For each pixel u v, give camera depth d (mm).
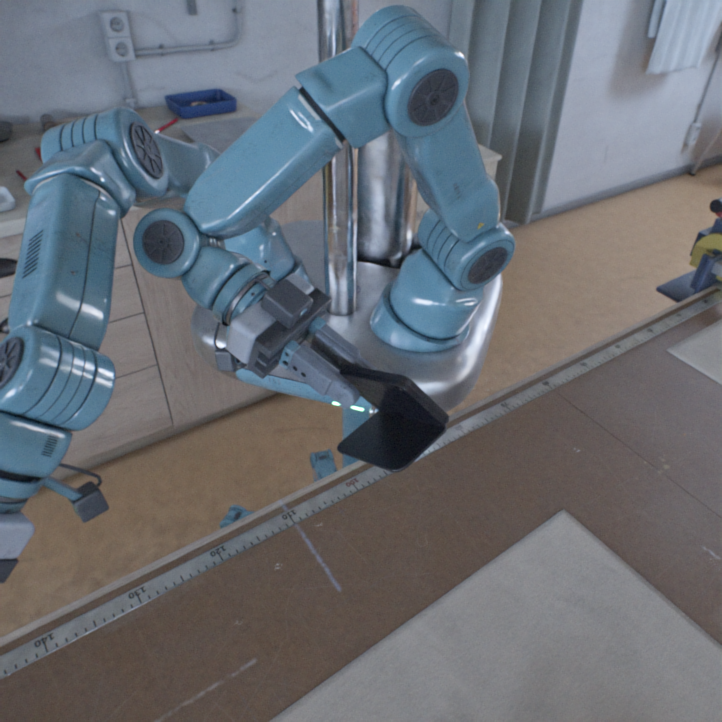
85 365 470
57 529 1823
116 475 1991
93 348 506
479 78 2687
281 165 570
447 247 858
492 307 1093
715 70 3953
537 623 736
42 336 451
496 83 2676
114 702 639
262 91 2247
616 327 2842
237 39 2078
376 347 957
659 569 807
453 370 944
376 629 718
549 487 901
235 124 1912
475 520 847
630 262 3333
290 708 645
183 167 746
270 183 574
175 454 2076
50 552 1764
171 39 1977
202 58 2064
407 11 586
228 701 647
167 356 1882
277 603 734
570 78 3185
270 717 638
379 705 653
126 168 606
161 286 1744
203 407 2079
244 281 582
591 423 1012
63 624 697
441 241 864
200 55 2055
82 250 517
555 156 3452
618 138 3718
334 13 737
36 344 443
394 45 564
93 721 624
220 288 587
